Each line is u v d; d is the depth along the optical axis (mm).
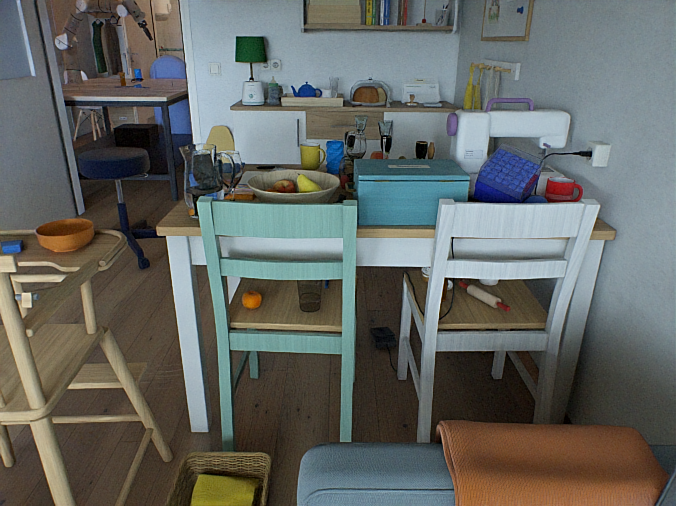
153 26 7193
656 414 1262
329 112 3122
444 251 1359
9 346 1209
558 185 1549
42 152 3317
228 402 1563
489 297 1623
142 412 1476
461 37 3289
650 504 770
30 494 1497
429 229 1430
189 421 1787
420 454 852
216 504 1386
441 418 1813
